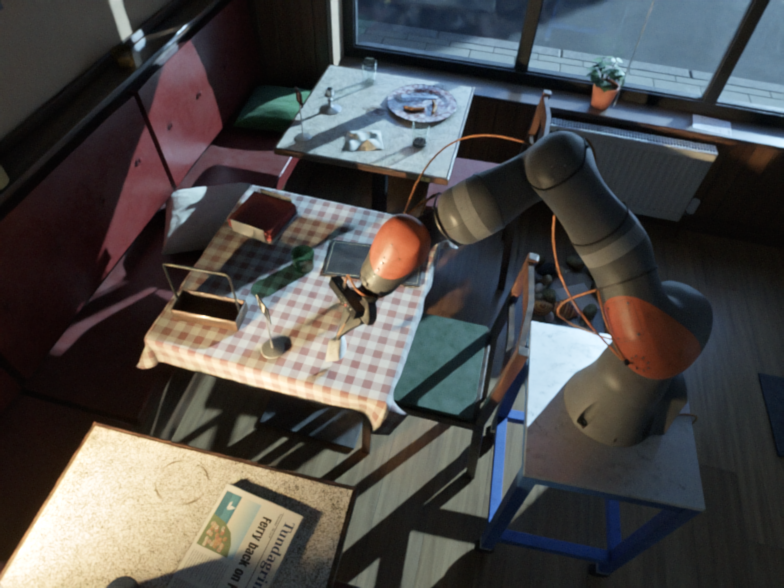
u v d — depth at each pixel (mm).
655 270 1093
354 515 1964
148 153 2072
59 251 1710
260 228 1780
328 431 2154
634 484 1311
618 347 1135
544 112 2196
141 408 1713
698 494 1300
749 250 2915
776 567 1889
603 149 2645
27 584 1129
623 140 2581
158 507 1243
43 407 1697
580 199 1037
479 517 1974
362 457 2105
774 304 2675
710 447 2176
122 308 1957
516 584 1834
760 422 2254
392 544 1904
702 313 1101
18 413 1681
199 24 2315
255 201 1864
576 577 1853
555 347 1562
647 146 2574
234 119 2739
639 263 1083
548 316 2529
